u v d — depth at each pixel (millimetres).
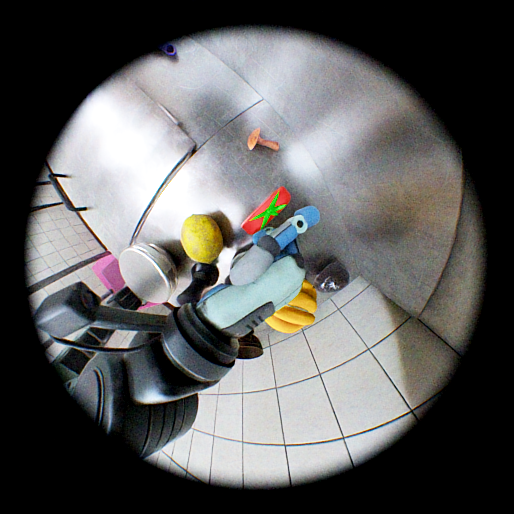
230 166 176
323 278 236
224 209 208
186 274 262
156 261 172
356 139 82
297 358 294
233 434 169
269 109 131
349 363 194
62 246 449
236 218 217
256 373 327
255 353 331
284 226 79
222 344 58
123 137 108
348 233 240
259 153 169
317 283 242
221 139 153
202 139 149
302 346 316
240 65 75
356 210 169
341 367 199
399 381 95
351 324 263
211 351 52
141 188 161
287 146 164
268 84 90
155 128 117
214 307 65
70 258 504
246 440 145
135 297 410
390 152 61
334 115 78
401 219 95
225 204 204
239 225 223
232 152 165
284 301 84
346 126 78
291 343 349
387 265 163
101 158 112
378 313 225
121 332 679
